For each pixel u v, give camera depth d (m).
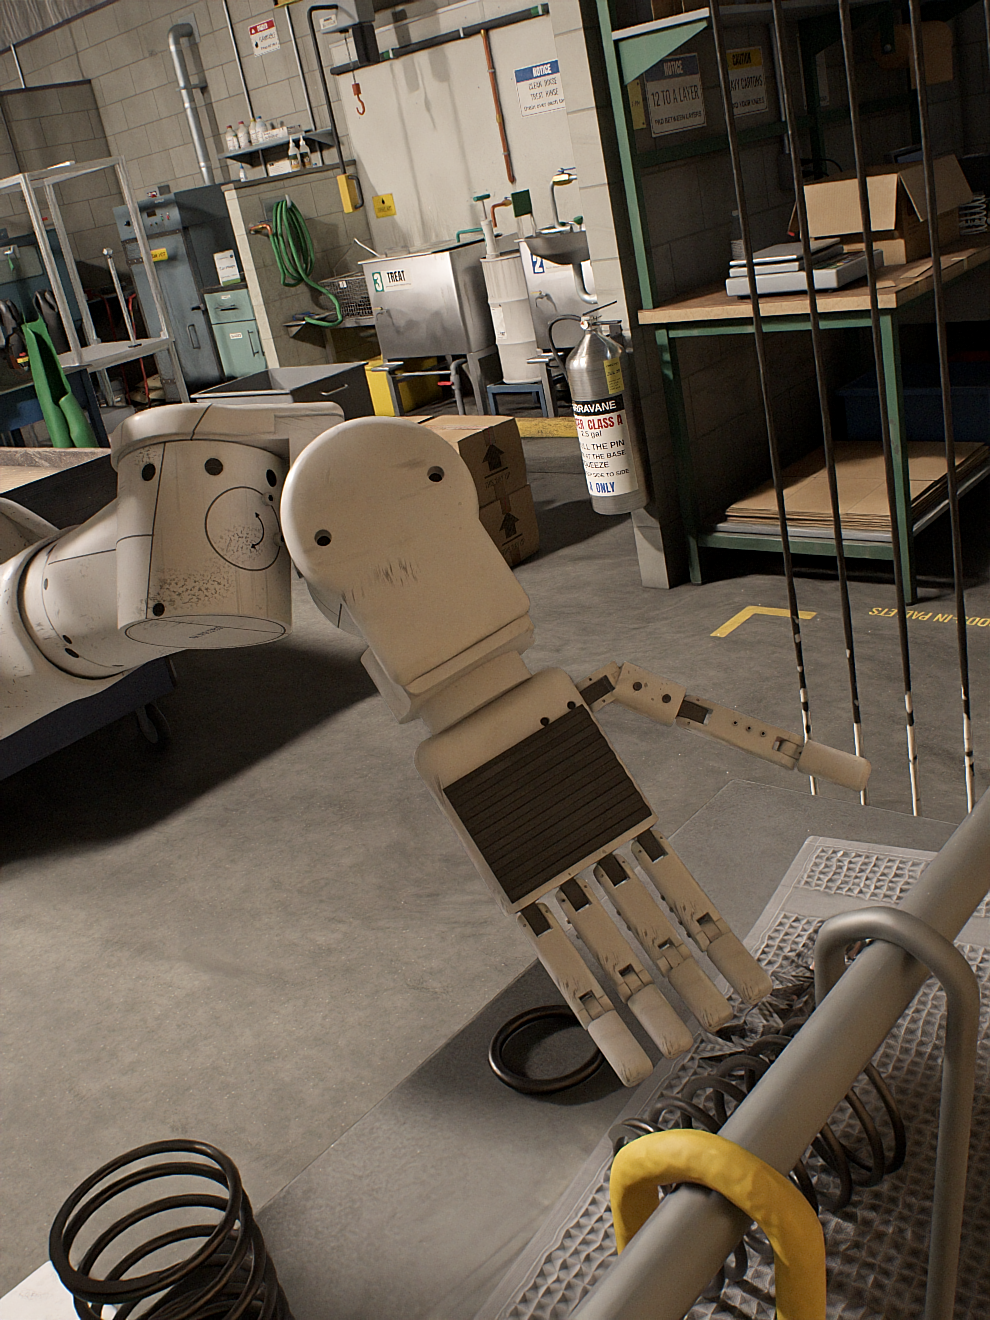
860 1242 0.529
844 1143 0.582
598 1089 0.653
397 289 6.705
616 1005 0.713
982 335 5.431
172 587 0.512
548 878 0.523
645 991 0.509
